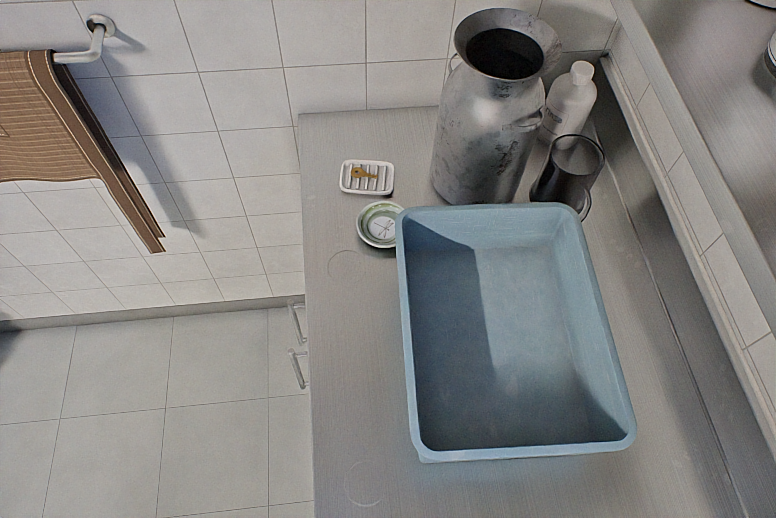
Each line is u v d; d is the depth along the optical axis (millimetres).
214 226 1413
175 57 971
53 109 912
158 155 1173
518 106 814
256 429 1643
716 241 807
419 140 1088
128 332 1784
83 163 1024
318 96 1083
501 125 824
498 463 789
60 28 900
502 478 779
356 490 766
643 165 950
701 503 770
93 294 1638
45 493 1540
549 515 757
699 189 836
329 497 760
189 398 1683
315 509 752
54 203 1268
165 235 1423
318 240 967
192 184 1265
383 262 948
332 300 910
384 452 792
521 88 790
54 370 1715
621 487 777
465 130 847
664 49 487
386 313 901
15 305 1642
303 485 1569
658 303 923
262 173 1259
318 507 754
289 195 1339
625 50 1011
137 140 1129
